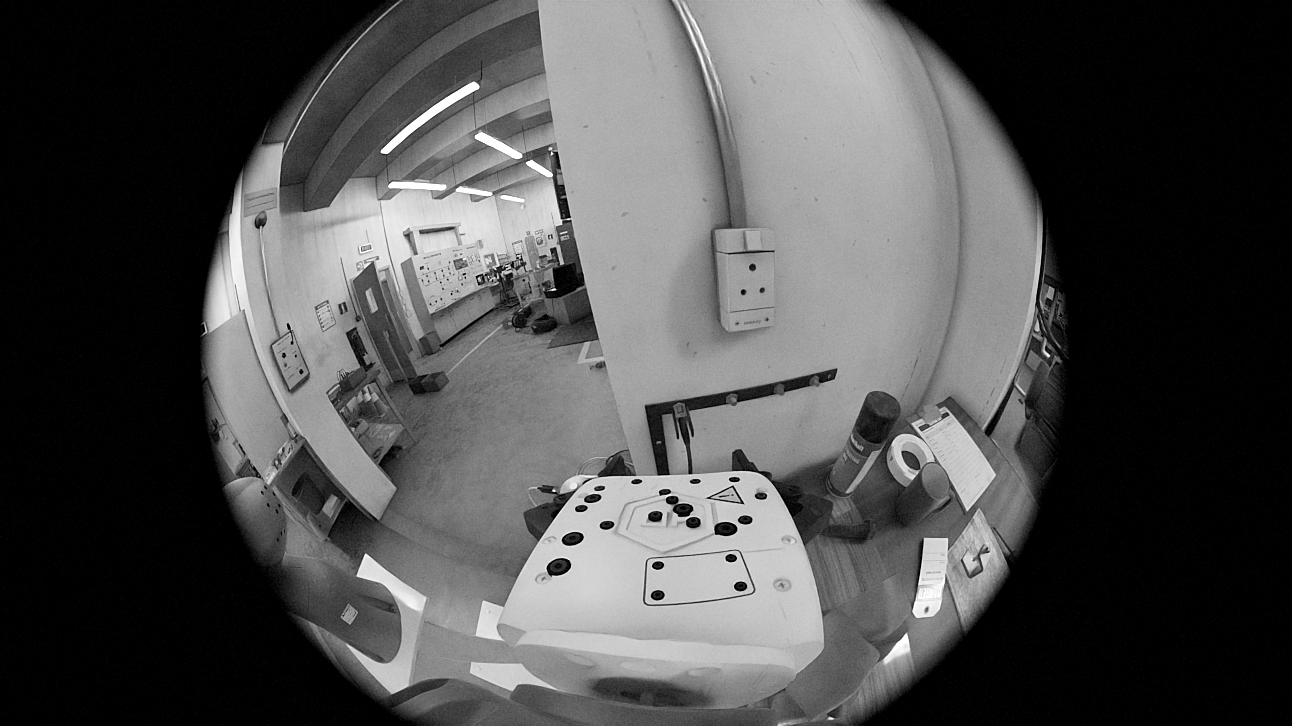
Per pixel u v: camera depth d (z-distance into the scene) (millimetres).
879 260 265
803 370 367
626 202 254
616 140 215
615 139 215
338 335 1959
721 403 390
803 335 335
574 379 2278
